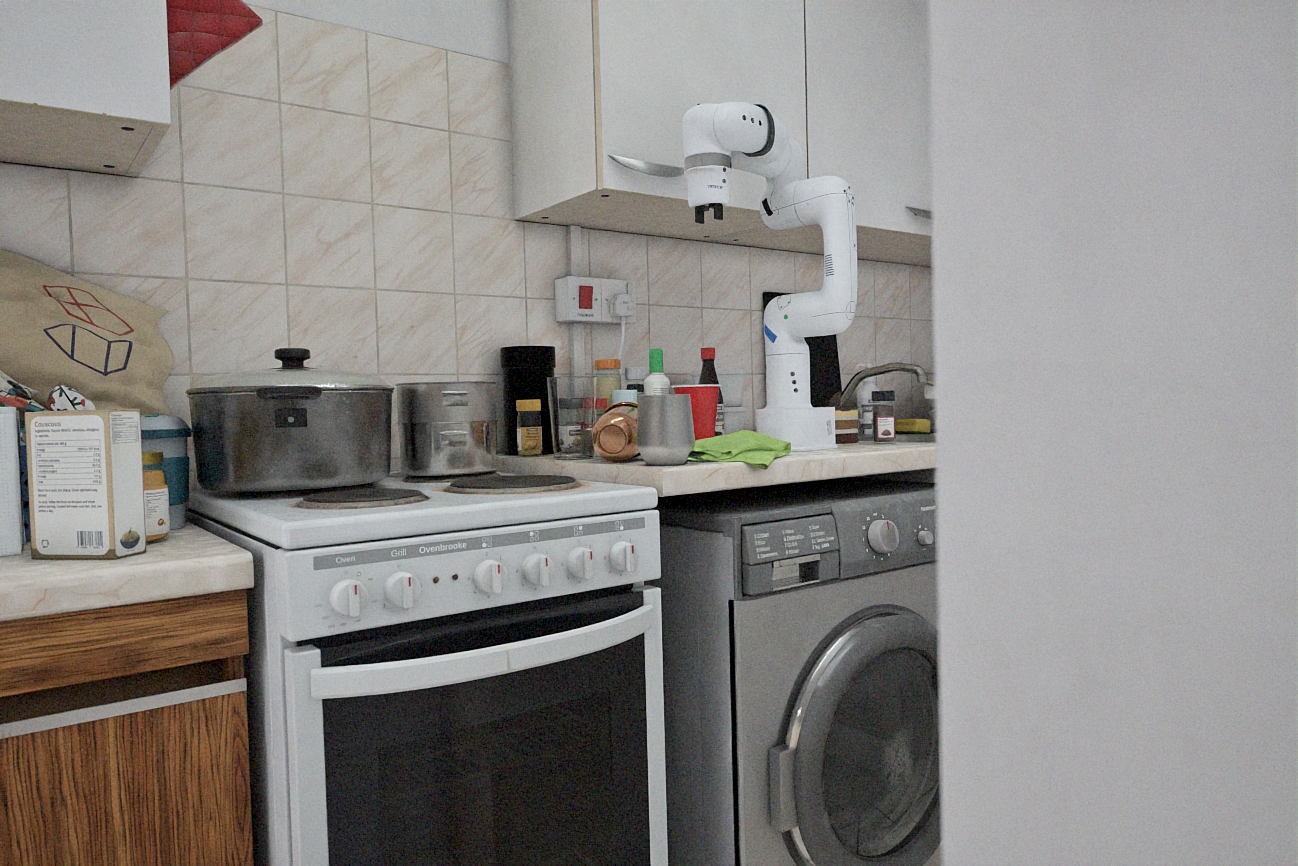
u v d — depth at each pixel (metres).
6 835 0.899
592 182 1.541
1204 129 0.265
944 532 0.343
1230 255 0.261
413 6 1.645
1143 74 0.278
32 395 1.204
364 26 1.591
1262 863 0.261
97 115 1.086
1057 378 0.304
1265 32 0.251
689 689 1.396
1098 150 0.290
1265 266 0.254
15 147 1.216
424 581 1.041
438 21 1.674
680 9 1.612
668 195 1.601
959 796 0.342
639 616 1.196
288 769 0.993
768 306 1.643
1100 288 0.291
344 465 1.252
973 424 0.331
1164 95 0.273
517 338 1.776
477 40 1.721
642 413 1.309
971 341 0.330
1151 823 0.285
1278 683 0.255
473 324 1.720
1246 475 0.260
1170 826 0.281
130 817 0.963
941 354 0.340
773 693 1.345
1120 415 0.288
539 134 1.678
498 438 1.754
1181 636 0.276
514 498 1.142
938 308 0.341
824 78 1.838
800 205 1.577
